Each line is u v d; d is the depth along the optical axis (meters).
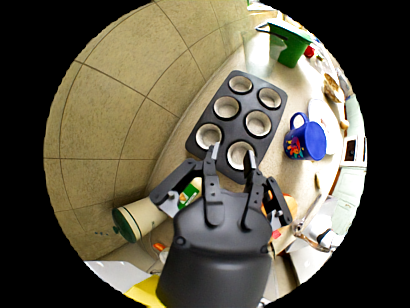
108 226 0.186
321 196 0.151
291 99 0.199
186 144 0.262
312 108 0.165
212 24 0.094
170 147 0.309
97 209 0.135
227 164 0.232
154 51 0.093
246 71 0.241
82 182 0.087
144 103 0.161
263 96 0.225
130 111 0.144
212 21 0.084
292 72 0.184
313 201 0.164
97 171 0.124
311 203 0.166
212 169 0.096
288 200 0.148
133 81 0.109
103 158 0.132
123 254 0.268
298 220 0.169
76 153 0.066
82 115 0.058
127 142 0.176
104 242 0.157
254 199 0.069
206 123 0.250
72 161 0.059
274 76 0.212
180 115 0.284
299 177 0.193
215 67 0.249
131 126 0.165
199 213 0.064
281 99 0.190
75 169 0.068
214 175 0.085
